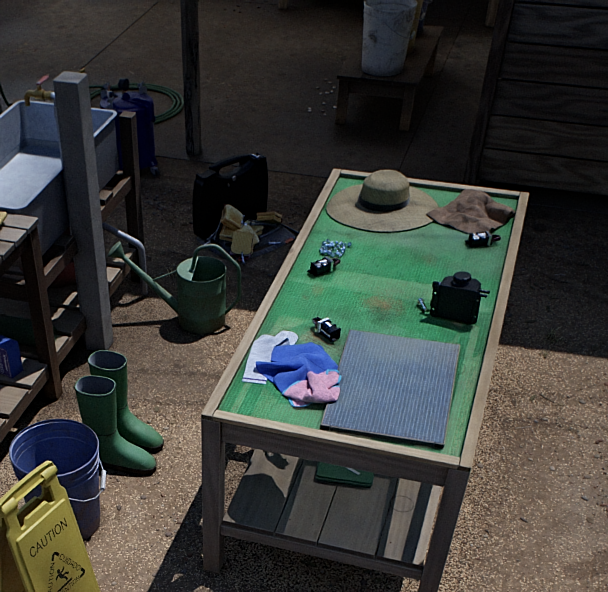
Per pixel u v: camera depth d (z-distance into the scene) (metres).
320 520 3.030
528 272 4.539
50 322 3.681
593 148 4.817
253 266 4.643
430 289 3.190
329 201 3.640
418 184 3.710
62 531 2.795
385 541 2.958
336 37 6.894
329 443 2.632
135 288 4.526
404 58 5.535
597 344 4.105
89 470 3.119
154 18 7.295
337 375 2.798
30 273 3.483
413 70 5.606
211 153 5.557
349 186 3.736
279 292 3.196
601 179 4.912
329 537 2.975
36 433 3.257
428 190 3.695
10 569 2.876
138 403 3.893
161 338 4.222
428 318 3.066
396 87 5.564
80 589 2.954
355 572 3.204
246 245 4.642
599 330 4.180
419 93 6.116
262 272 4.600
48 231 3.622
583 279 4.482
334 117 5.880
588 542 3.275
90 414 3.410
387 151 5.516
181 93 6.217
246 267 4.638
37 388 3.749
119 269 4.293
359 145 5.584
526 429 3.713
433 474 2.609
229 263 4.669
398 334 3.007
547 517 3.366
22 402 3.650
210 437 2.770
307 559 3.252
